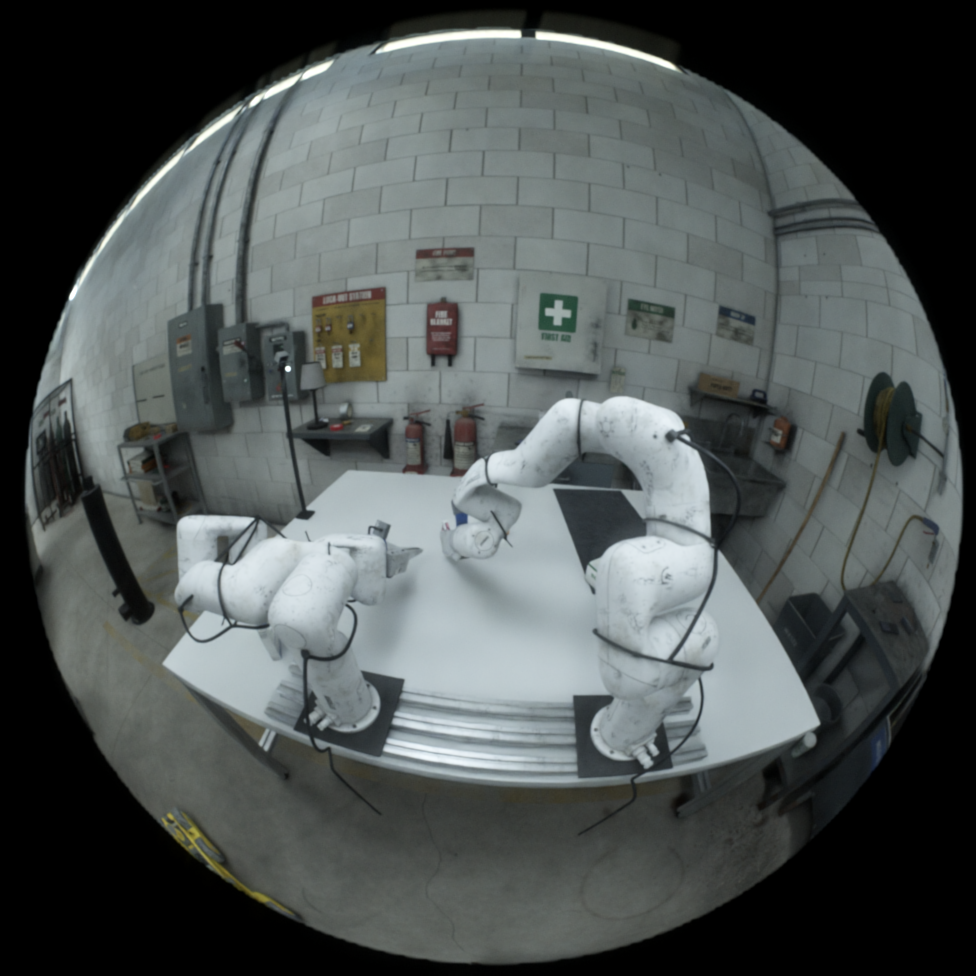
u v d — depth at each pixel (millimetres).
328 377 1983
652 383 1856
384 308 1777
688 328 1679
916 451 557
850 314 855
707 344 1701
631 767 444
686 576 342
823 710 777
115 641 1081
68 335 1541
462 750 517
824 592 1159
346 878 545
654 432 360
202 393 1875
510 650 745
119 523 2226
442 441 2136
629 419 376
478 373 1933
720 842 597
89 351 1814
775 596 1574
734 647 708
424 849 735
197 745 837
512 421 2044
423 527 1210
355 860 634
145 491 1952
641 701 408
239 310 1718
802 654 1003
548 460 540
